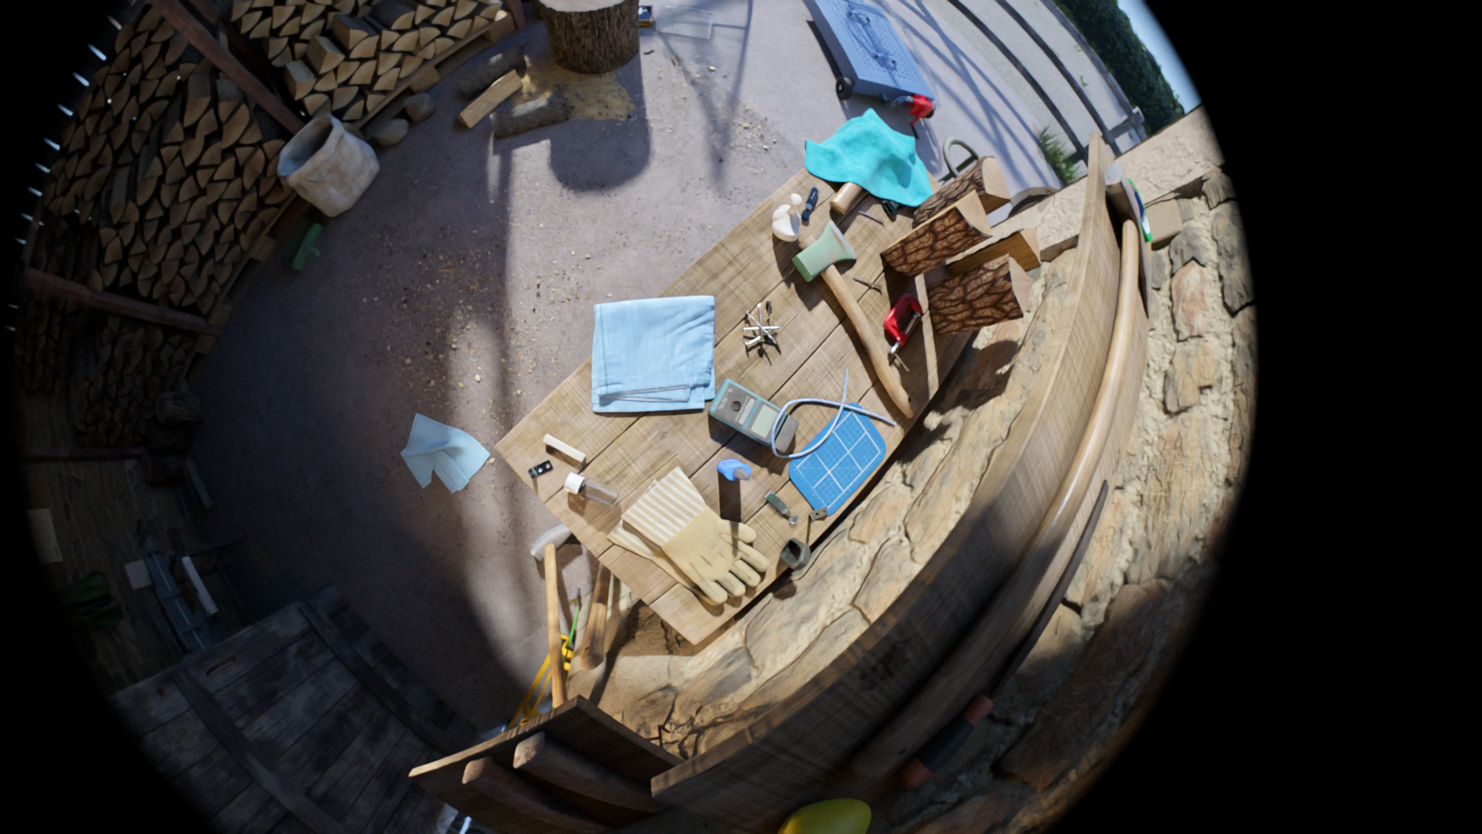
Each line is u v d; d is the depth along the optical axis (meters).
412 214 1.518
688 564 0.607
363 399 1.447
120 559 0.581
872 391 0.654
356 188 1.445
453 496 1.415
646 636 0.809
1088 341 0.188
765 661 0.497
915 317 0.654
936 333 0.664
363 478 1.417
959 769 0.123
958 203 0.446
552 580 1.113
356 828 0.380
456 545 1.397
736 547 0.606
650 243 1.502
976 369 0.630
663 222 1.510
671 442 0.647
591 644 0.553
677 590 0.623
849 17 1.459
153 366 1.094
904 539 0.486
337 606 1.270
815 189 0.681
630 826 0.281
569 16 1.209
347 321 1.476
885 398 0.653
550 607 0.989
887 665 0.169
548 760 0.262
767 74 1.591
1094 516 0.167
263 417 1.435
